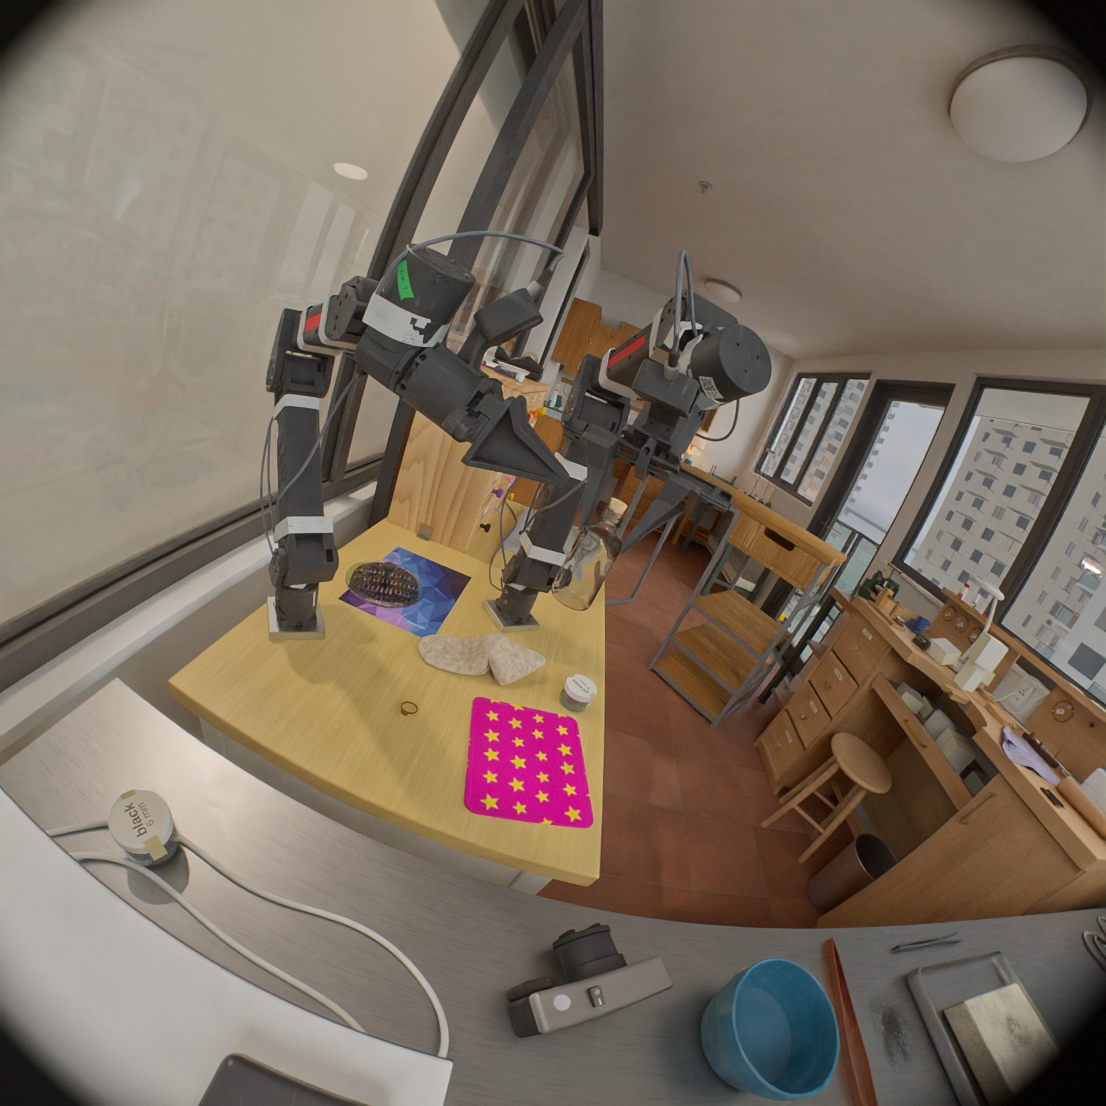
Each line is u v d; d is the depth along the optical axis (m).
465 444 0.860
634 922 0.305
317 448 0.517
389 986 0.199
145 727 0.283
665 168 1.654
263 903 0.216
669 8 0.661
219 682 0.412
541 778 0.484
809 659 2.443
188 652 0.544
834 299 2.193
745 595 3.633
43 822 0.163
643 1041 0.199
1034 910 0.417
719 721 1.881
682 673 2.145
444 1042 0.166
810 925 0.970
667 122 1.258
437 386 0.314
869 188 1.046
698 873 1.131
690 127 1.233
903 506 2.017
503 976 0.233
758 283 2.640
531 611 0.836
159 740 0.282
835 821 1.180
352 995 0.184
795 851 1.284
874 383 2.575
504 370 0.863
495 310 0.295
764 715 2.136
